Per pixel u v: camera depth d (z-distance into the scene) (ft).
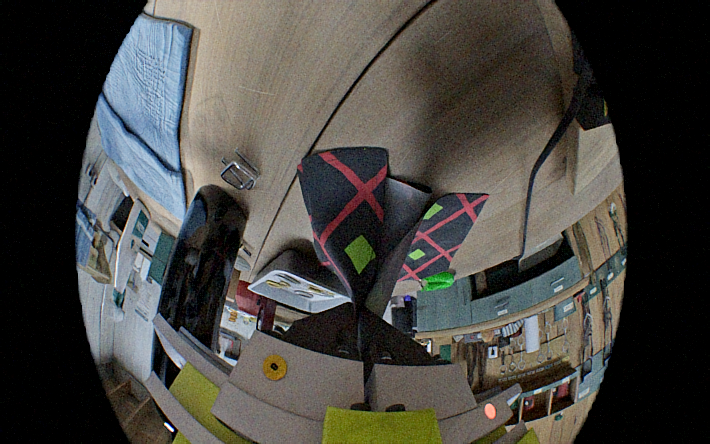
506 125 0.191
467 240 0.510
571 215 0.239
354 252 0.361
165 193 0.399
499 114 0.183
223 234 0.410
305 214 0.504
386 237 0.479
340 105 0.253
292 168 0.366
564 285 1.255
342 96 0.236
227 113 0.243
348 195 0.384
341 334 0.236
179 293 0.263
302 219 0.527
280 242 0.680
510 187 0.293
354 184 0.368
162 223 0.748
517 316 2.151
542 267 2.518
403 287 0.983
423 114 0.236
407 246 0.354
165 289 0.242
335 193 0.389
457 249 0.558
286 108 0.252
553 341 1.561
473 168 0.291
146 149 0.212
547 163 0.189
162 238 0.895
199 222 0.349
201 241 0.343
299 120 0.272
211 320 0.339
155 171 0.294
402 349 0.215
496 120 0.194
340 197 0.390
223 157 0.325
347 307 0.342
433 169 0.321
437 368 0.167
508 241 0.472
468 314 3.217
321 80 0.214
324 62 0.191
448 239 0.513
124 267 0.332
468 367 3.617
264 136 0.297
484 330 2.806
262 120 0.267
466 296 3.417
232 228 0.447
